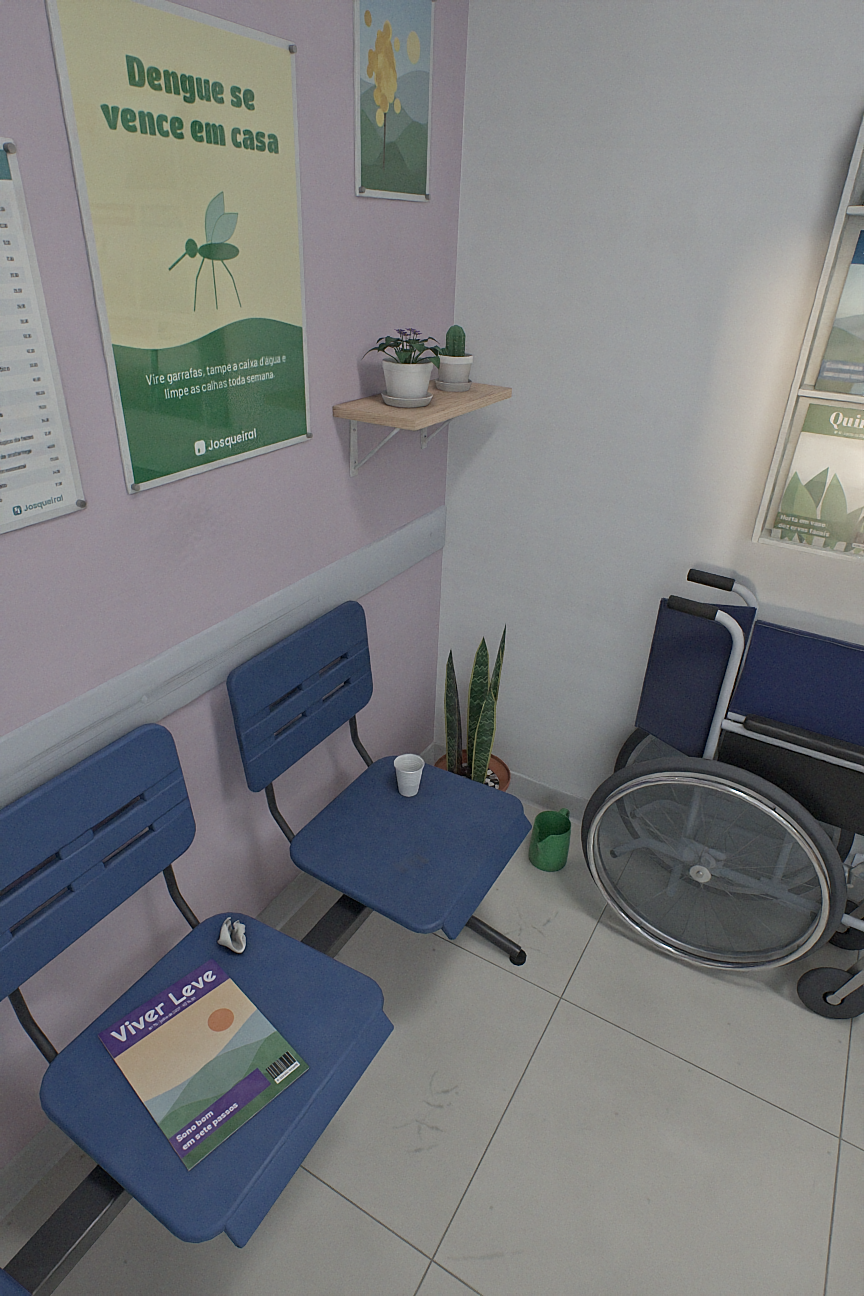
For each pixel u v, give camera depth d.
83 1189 1.051
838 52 1.291
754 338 1.531
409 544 1.936
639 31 1.418
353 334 1.518
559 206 1.613
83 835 1.160
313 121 1.267
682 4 1.370
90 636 1.166
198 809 1.513
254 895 1.785
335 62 1.272
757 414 1.586
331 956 1.431
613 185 1.546
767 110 1.371
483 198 1.685
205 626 1.382
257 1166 1.029
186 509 1.263
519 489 1.937
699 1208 1.390
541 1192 1.403
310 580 1.606
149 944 1.498
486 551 2.065
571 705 2.134
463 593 2.162
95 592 1.151
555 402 1.795
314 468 1.530
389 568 1.882
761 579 1.723
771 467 1.532
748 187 1.433
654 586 1.860
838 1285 1.295
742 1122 1.528
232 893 1.702
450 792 1.727
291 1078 1.132
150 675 1.281
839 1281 1.300
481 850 1.569
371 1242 1.323
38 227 0.927
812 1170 1.454
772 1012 1.750
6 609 1.032
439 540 2.077
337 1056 1.169
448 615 2.223
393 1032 1.670
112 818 1.221
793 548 1.577
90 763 1.147
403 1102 1.537
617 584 1.908
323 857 1.535
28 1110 1.336
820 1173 1.450
